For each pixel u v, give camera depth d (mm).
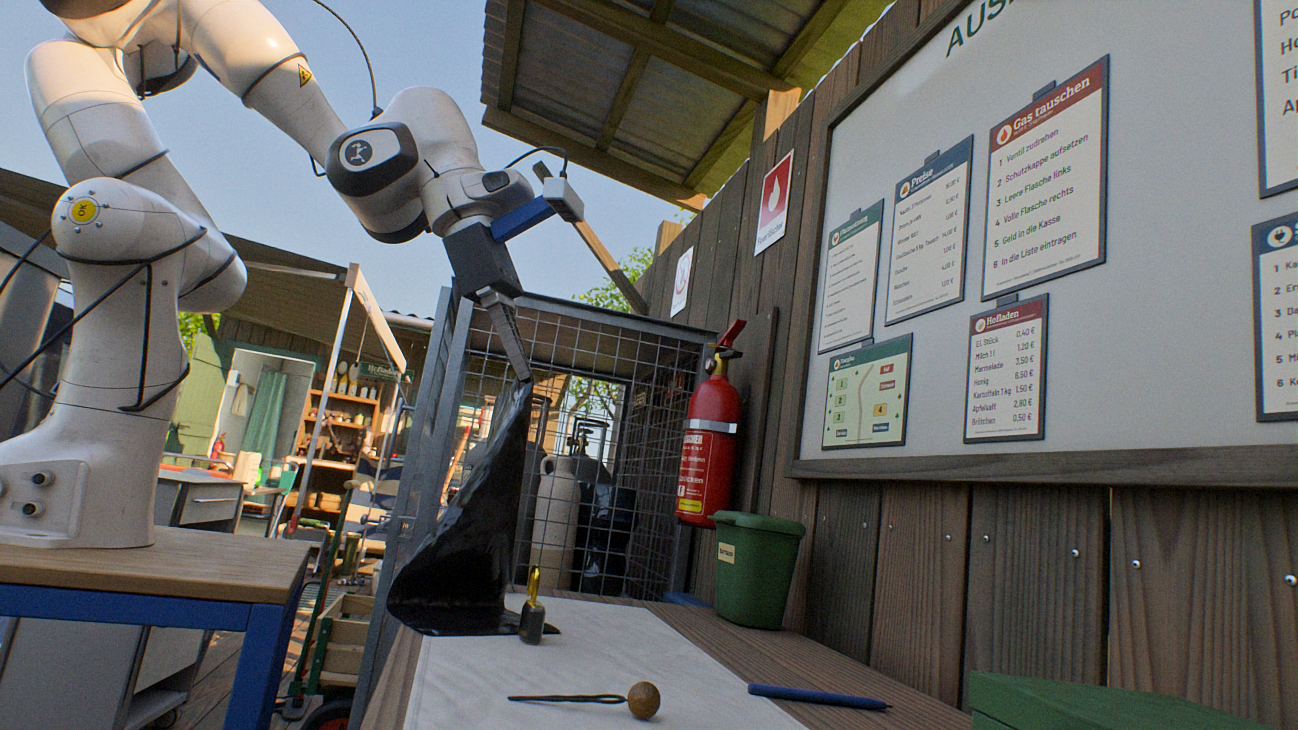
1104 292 640
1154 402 573
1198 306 552
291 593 746
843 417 1040
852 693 689
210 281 838
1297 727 453
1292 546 474
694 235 2134
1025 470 675
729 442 1365
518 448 783
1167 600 548
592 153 2620
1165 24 631
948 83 946
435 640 642
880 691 717
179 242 764
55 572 596
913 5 1111
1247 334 513
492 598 834
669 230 2900
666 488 1917
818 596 1050
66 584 598
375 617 1451
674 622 943
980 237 822
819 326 1178
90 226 693
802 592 1096
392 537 1483
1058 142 726
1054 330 688
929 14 1058
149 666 2177
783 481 1234
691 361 1803
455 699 486
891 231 1014
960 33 939
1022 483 686
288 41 855
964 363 807
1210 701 505
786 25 1789
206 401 7285
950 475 776
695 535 1619
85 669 2089
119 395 742
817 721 572
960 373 810
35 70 804
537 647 676
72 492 704
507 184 799
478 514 760
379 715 436
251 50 823
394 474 6350
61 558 638
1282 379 482
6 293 1542
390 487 6362
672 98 2252
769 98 1906
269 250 3319
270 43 834
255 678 640
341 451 7705
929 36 1007
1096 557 616
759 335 1434
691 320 1992
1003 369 741
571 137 2665
